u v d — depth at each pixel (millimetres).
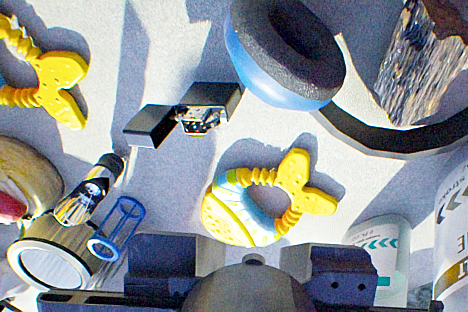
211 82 325
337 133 295
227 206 396
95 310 174
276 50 229
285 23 264
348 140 300
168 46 312
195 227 459
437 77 252
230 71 318
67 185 447
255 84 243
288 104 251
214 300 141
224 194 383
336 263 193
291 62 233
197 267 198
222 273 163
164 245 187
